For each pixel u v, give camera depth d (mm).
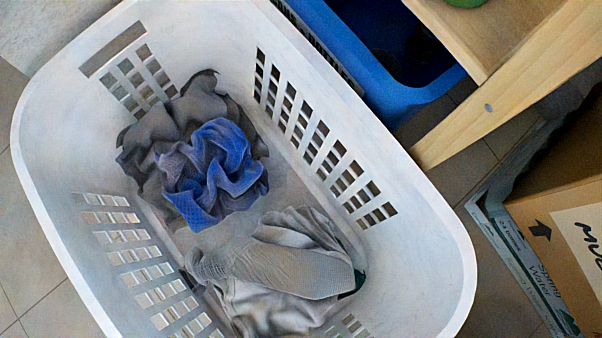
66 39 463
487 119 264
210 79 584
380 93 396
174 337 614
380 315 507
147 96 711
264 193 556
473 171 681
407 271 505
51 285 627
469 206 646
